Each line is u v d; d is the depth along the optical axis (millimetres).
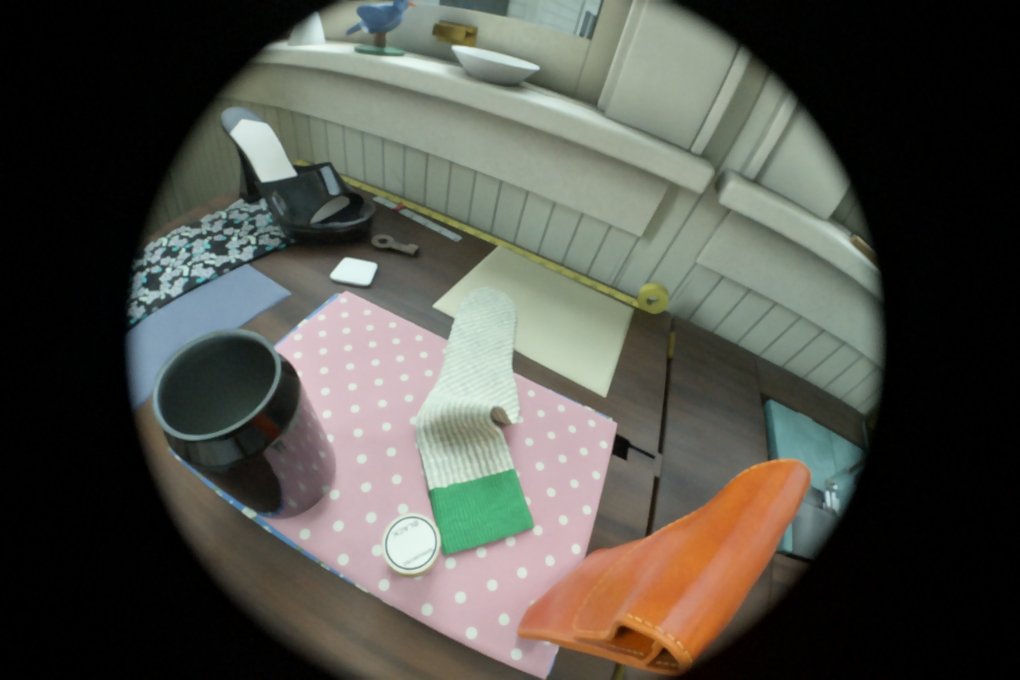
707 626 65
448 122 422
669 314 432
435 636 172
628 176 381
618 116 342
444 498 223
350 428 244
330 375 269
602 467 267
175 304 277
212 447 116
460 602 187
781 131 277
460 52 329
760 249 368
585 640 111
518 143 407
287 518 195
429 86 355
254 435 126
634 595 85
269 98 496
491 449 252
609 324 391
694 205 385
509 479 241
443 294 365
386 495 219
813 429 344
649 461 281
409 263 388
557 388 312
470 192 497
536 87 390
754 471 109
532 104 330
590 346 359
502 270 416
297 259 353
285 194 339
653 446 292
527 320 365
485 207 504
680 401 334
